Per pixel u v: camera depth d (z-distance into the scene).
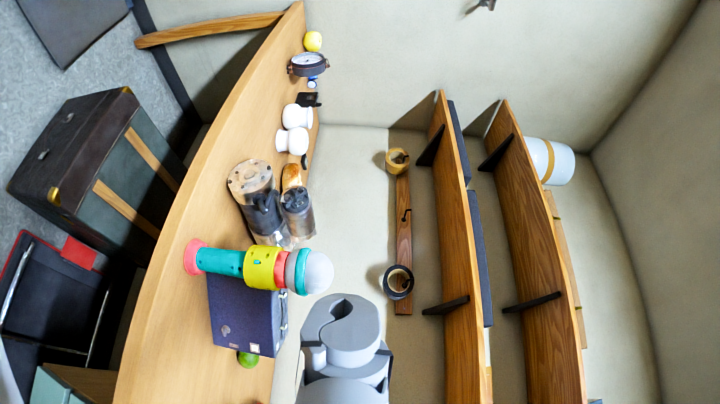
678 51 0.588
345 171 1.177
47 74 0.467
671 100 0.673
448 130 0.942
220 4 0.811
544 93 1.022
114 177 0.553
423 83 1.090
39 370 0.188
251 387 0.557
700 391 0.382
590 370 0.685
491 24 0.820
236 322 0.398
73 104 0.539
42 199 0.363
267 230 0.533
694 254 0.561
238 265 0.340
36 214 0.484
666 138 0.723
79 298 0.575
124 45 0.778
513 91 1.050
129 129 0.588
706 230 0.515
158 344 0.265
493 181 1.160
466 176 0.864
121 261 0.810
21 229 0.426
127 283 0.851
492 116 1.189
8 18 0.278
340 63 1.042
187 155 1.236
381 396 0.137
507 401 0.672
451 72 1.026
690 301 0.544
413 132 1.318
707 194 0.518
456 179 0.834
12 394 0.075
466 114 1.203
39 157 0.409
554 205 0.775
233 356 0.479
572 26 0.737
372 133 1.309
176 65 1.031
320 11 0.855
